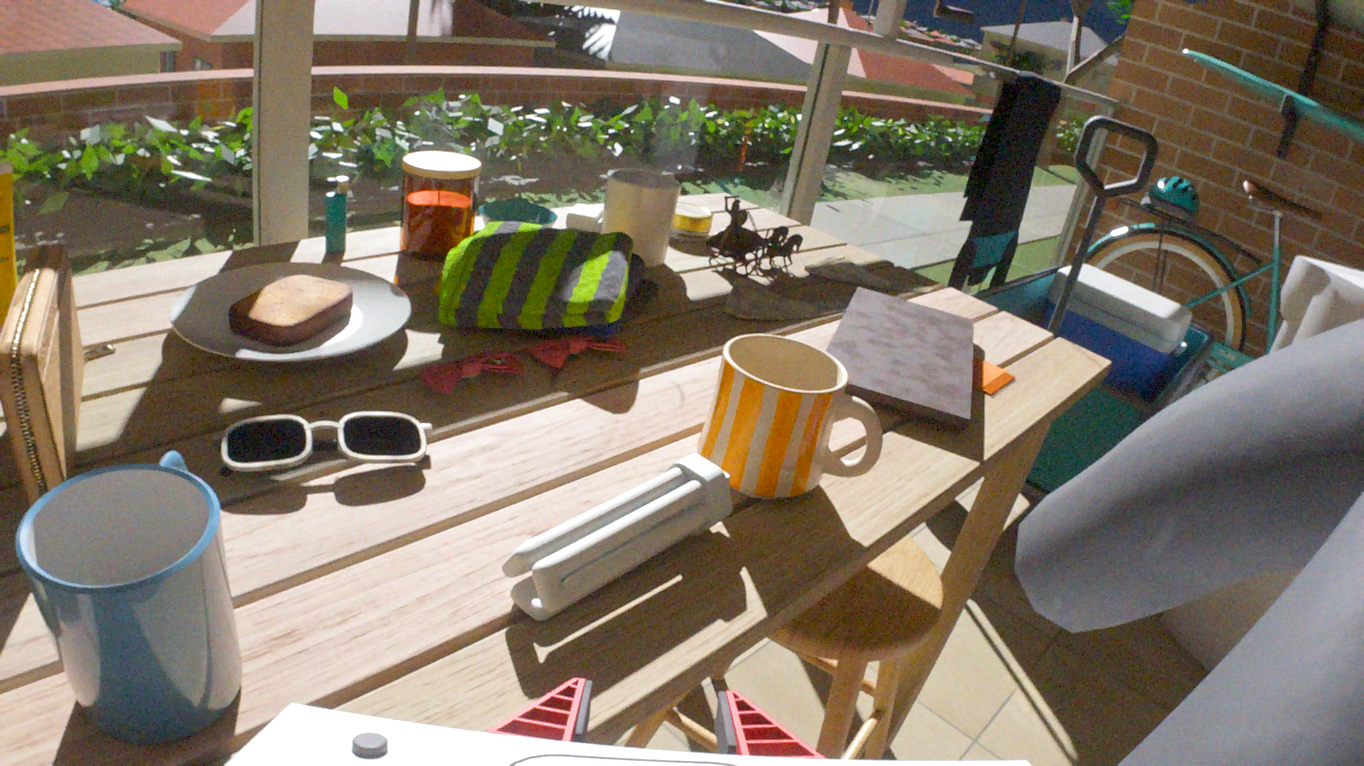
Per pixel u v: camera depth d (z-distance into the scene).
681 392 0.664
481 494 0.499
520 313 0.677
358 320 0.669
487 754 0.128
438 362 0.639
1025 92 1.795
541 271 0.697
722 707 0.198
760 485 0.527
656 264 0.913
